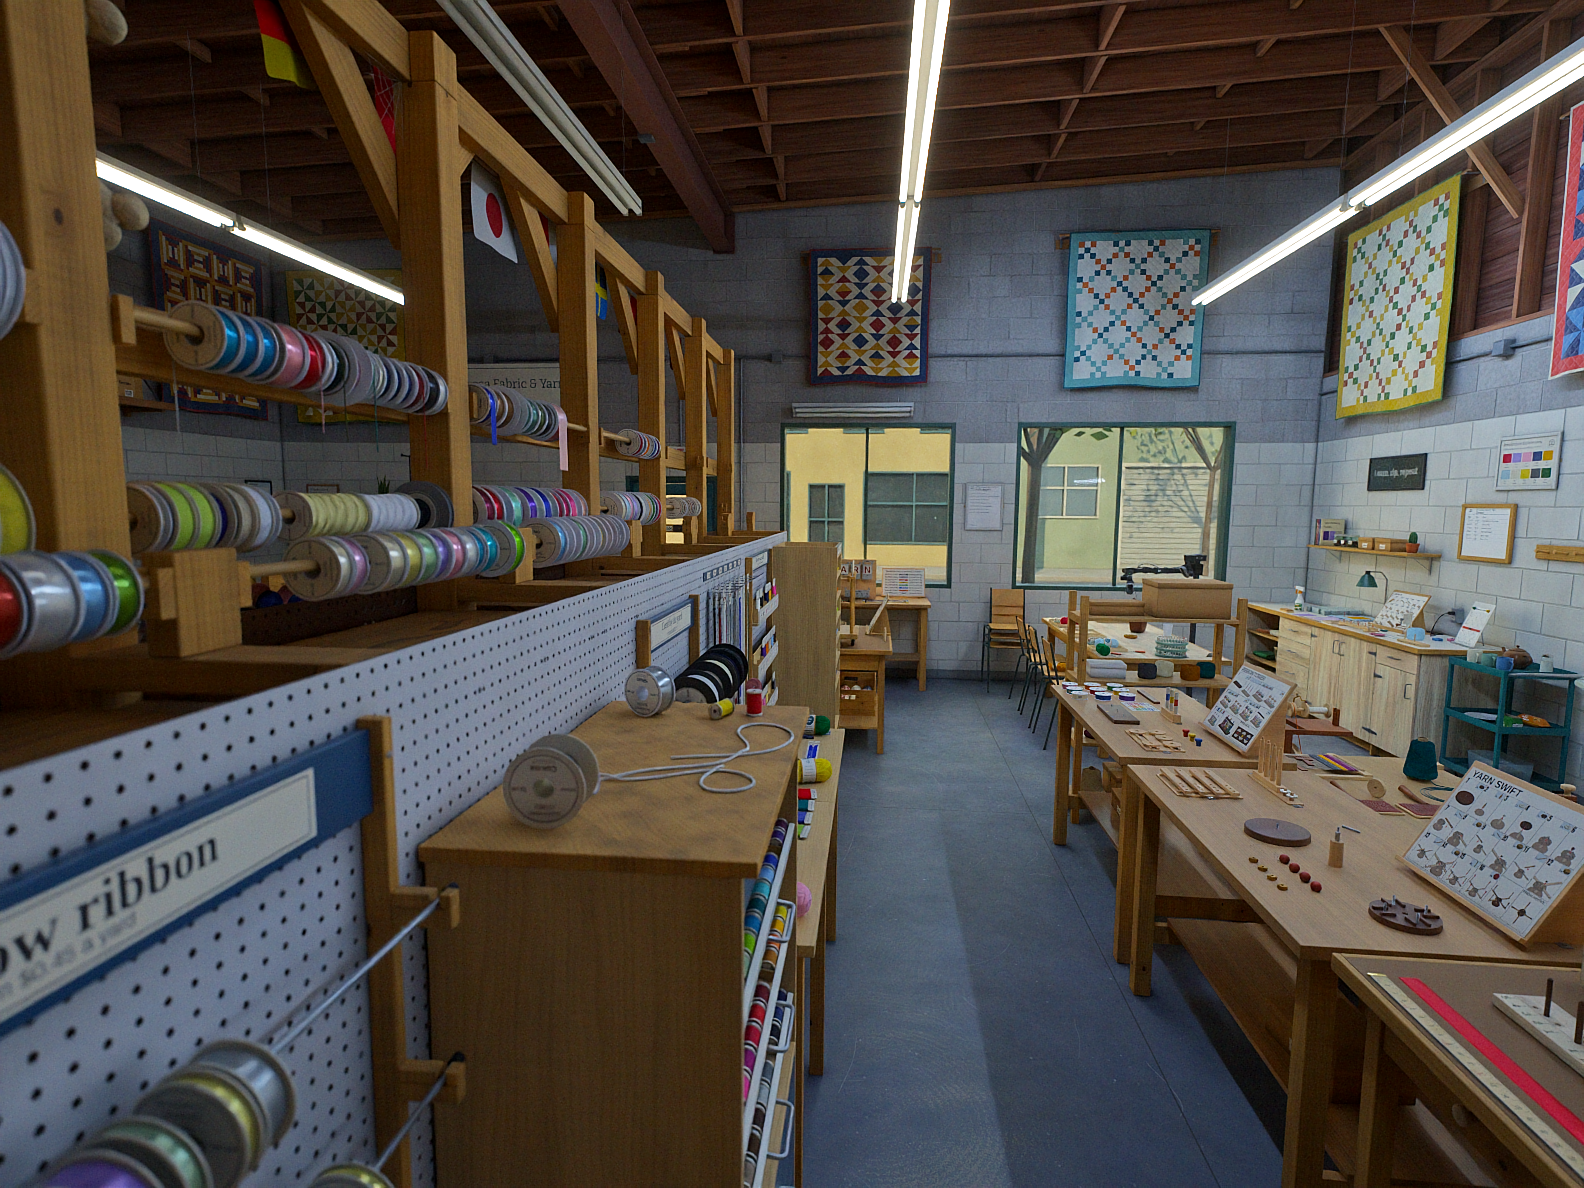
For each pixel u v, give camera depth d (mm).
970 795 5301
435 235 1661
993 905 3854
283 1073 615
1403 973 1691
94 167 931
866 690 6444
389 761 889
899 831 4711
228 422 8499
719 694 2027
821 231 8431
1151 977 3282
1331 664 6762
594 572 2593
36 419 883
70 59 903
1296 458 8223
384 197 1631
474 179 2092
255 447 8869
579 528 2004
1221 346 8176
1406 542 6676
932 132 7074
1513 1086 1368
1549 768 5337
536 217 2331
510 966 1014
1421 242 6496
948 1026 2962
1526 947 1875
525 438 2282
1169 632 6953
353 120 1524
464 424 1762
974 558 8641
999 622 8548
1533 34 5648
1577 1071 1400
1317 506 8166
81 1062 583
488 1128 1042
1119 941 3369
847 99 6538
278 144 7073
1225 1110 2569
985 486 8538
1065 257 8227
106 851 579
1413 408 6741
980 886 4043
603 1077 1018
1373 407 7096
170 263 7638
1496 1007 1581
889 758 6055
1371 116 7278
